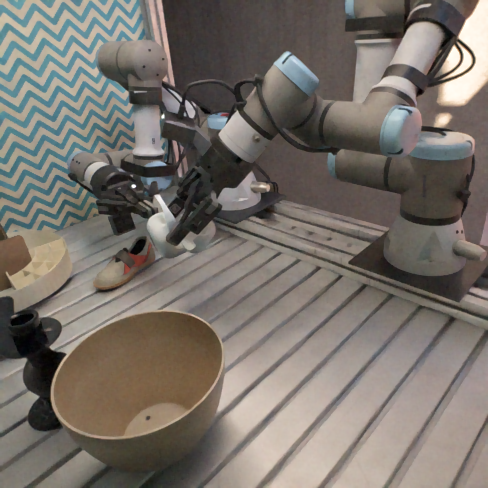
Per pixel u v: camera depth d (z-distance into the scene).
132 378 0.530
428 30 0.526
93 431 0.464
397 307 0.669
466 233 1.327
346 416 0.500
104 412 0.495
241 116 0.542
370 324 0.639
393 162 0.643
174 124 0.524
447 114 1.229
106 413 0.496
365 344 0.602
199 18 1.792
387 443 0.465
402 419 0.490
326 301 0.698
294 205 0.963
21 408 0.556
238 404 0.528
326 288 0.742
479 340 0.594
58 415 0.391
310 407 0.515
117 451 0.373
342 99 1.452
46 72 0.934
